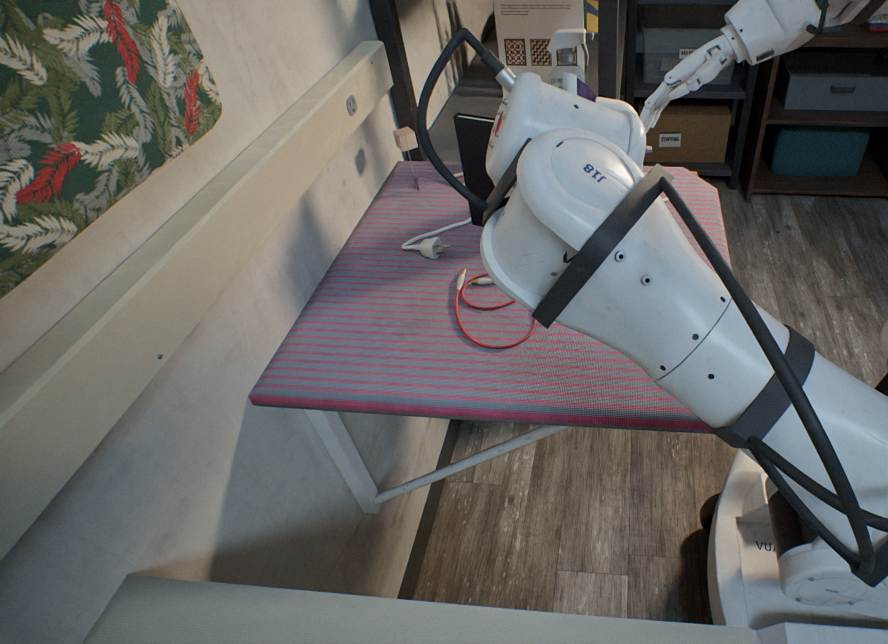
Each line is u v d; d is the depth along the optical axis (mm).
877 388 790
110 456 542
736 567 1113
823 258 2339
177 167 611
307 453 893
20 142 402
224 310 693
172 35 535
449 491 1593
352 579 1061
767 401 326
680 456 1665
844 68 2626
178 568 632
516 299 369
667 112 2612
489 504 1562
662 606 1357
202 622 526
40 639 482
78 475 510
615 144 381
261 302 765
